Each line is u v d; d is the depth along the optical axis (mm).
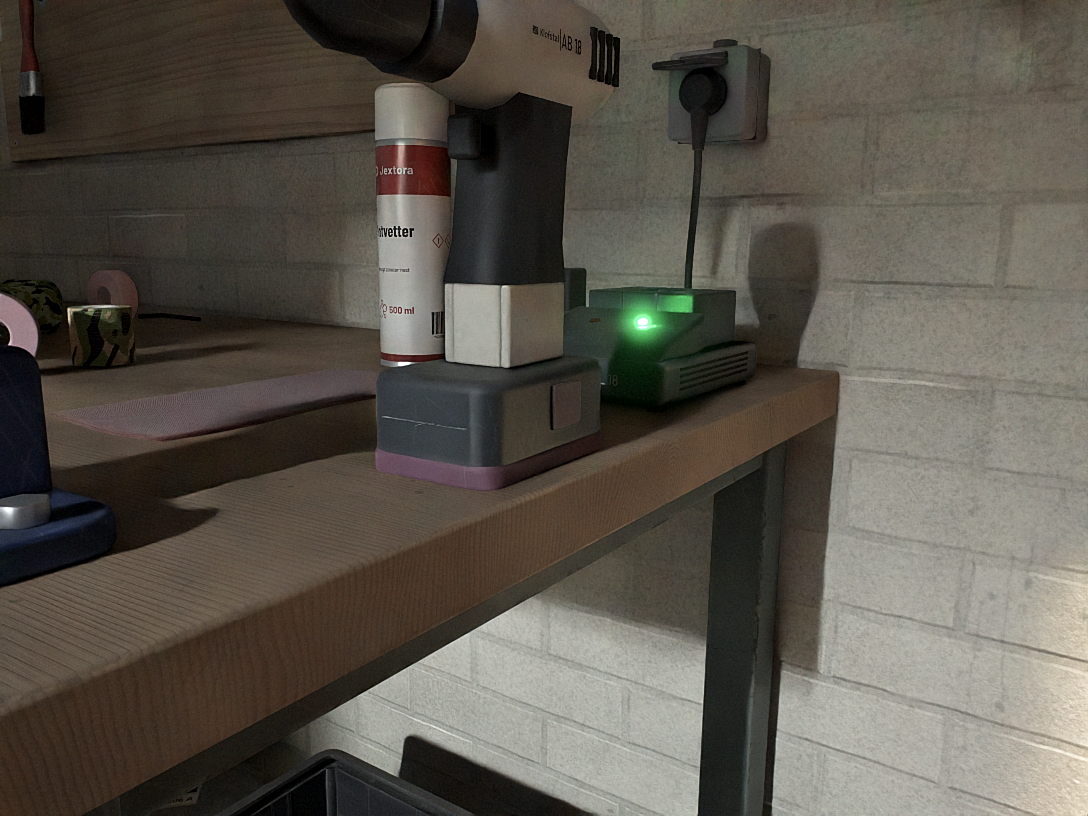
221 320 1181
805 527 815
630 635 948
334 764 1037
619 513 452
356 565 297
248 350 864
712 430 543
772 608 804
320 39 324
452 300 426
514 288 410
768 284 799
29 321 669
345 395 606
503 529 366
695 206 757
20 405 312
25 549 276
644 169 852
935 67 693
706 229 825
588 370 446
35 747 212
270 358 808
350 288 1112
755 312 810
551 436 421
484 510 358
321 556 303
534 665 1034
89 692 222
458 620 413
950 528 742
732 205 807
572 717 1013
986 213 689
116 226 1394
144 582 278
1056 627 707
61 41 1366
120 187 1371
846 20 726
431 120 725
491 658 1072
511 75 383
